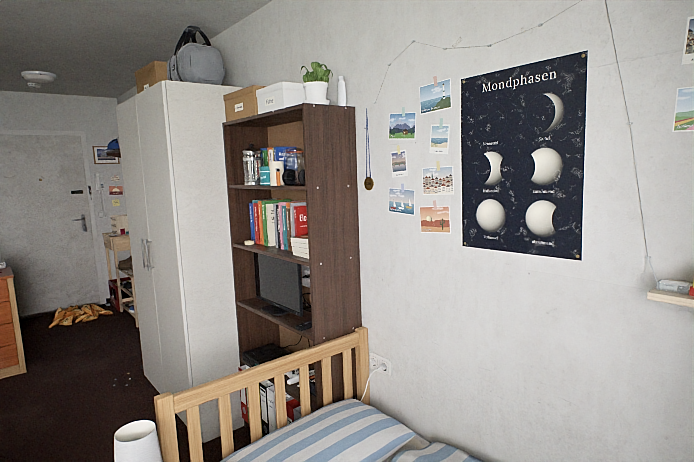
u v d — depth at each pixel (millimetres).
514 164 1421
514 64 1384
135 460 1309
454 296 1675
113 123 5238
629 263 1198
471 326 1630
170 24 2727
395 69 1771
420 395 1878
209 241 2432
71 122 4970
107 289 5355
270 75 2509
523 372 1486
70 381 3338
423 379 1853
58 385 3280
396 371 1977
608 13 1167
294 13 2259
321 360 1942
